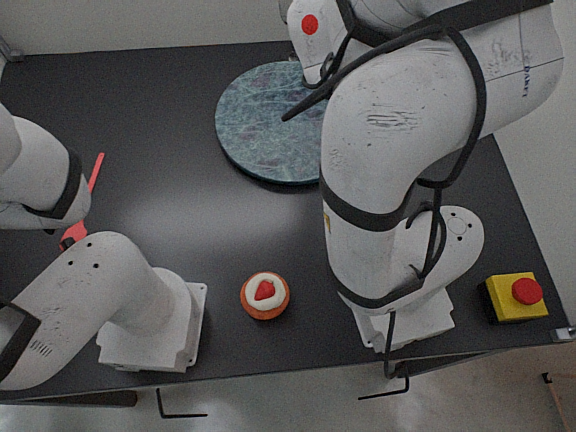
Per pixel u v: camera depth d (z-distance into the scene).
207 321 0.641
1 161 0.259
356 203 0.280
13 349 0.332
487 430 1.345
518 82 0.255
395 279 0.379
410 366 1.253
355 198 0.277
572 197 0.622
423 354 0.624
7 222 0.444
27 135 0.367
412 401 1.380
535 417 1.365
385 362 0.449
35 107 0.826
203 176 0.760
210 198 0.739
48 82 0.857
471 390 1.399
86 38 0.868
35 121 0.811
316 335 0.634
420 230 0.407
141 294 0.441
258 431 1.333
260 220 0.721
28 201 0.393
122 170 0.763
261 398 1.377
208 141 0.796
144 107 0.831
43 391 0.592
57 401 0.869
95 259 0.387
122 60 0.889
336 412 1.362
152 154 0.780
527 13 0.246
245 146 0.758
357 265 0.334
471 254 0.411
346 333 0.636
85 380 0.600
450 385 1.405
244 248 0.697
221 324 0.639
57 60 0.885
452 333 0.639
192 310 0.583
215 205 0.733
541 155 0.682
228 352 0.621
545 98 0.279
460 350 0.627
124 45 0.893
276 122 0.784
